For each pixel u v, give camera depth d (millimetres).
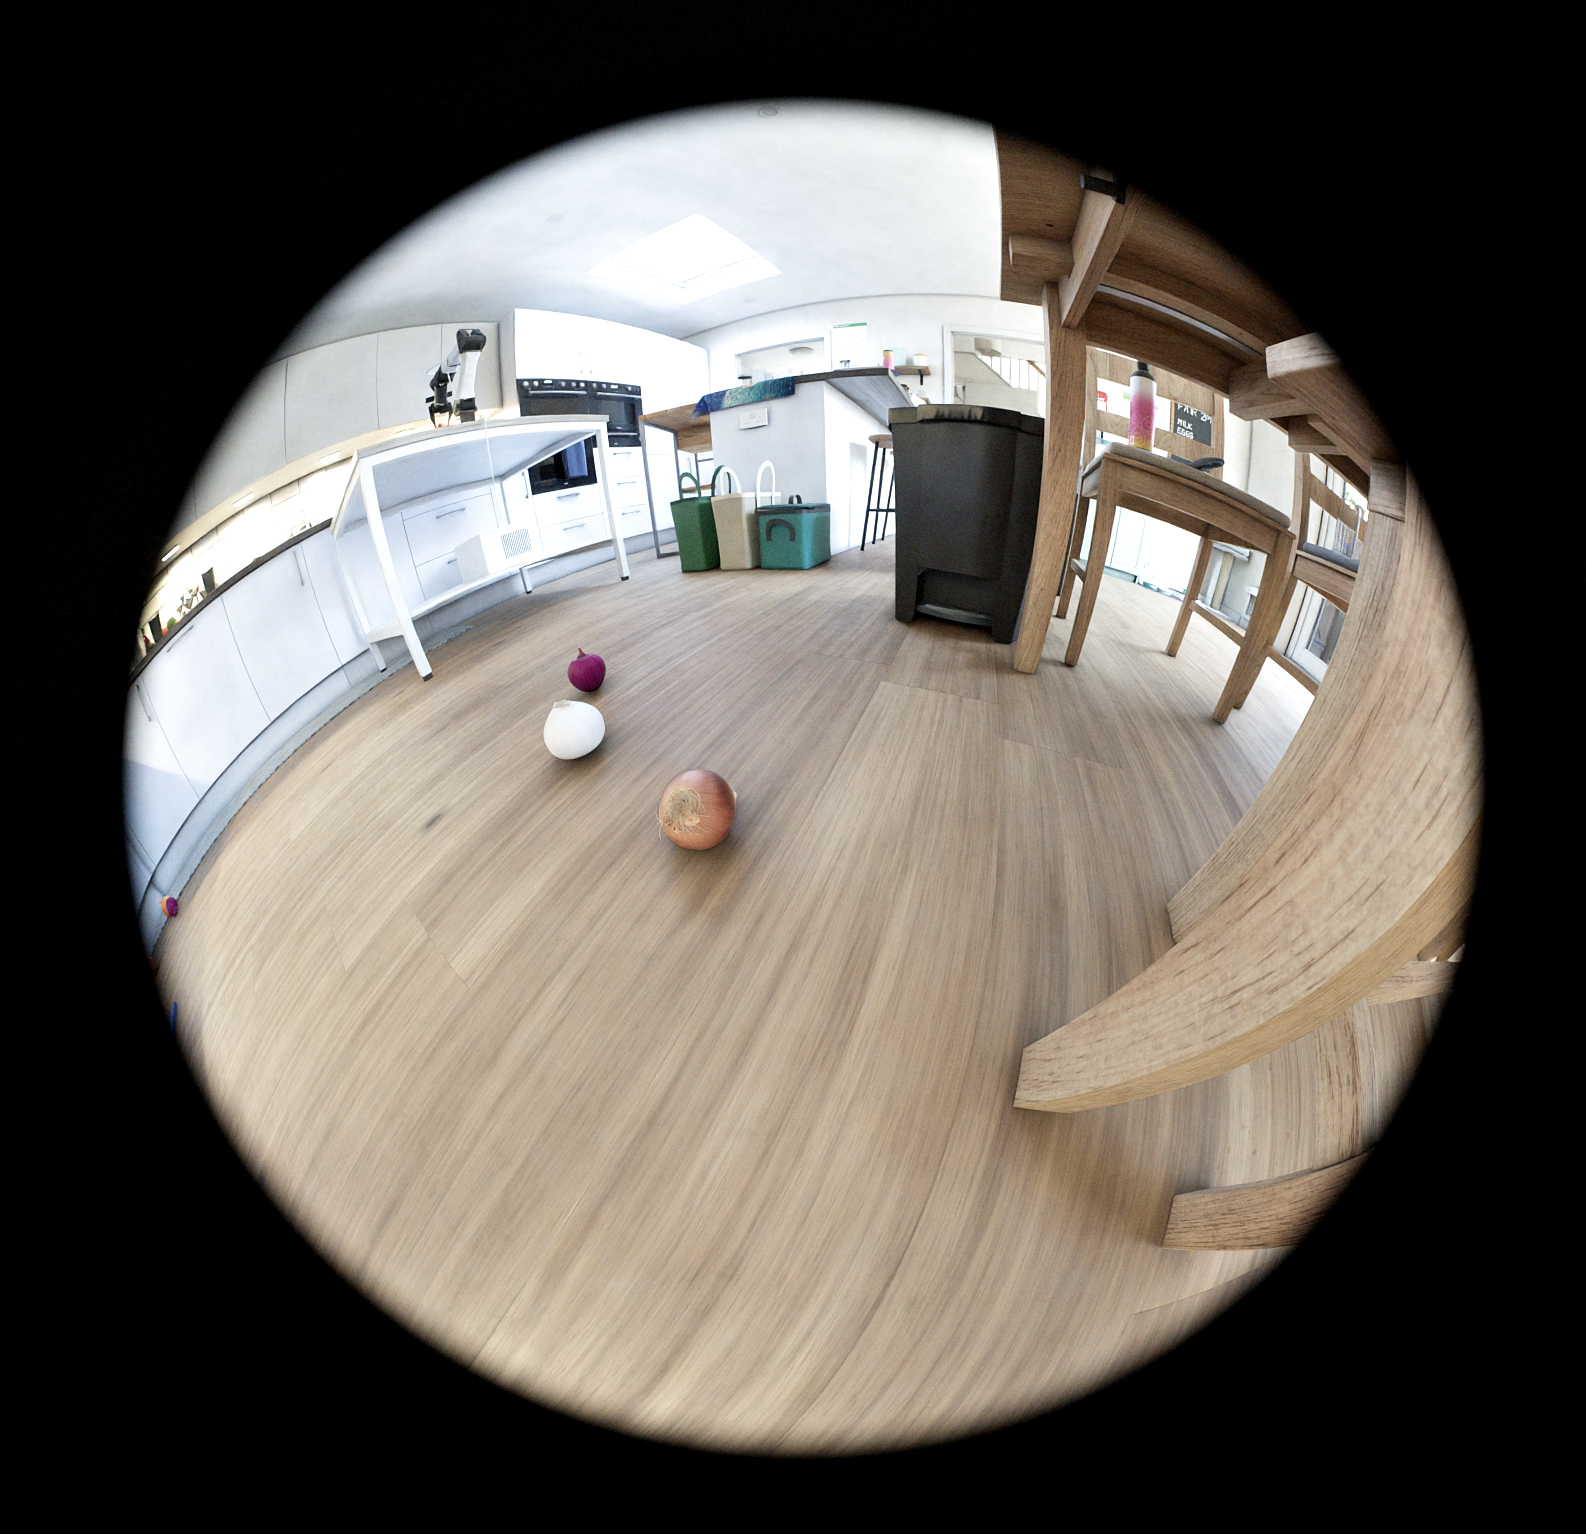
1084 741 469
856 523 1931
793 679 618
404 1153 94
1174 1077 76
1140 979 111
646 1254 100
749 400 1232
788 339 2054
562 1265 77
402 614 716
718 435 1408
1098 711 536
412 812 396
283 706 690
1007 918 281
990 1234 105
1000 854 333
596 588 1539
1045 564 505
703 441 2073
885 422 1859
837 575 1298
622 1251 98
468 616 1679
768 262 1175
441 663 997
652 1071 201
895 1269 97
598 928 285
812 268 1190
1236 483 1252
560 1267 75
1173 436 446
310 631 749
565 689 655
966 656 691
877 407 1510
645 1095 187
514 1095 168
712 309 1712
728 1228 122
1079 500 710
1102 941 250
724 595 1115
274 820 367
